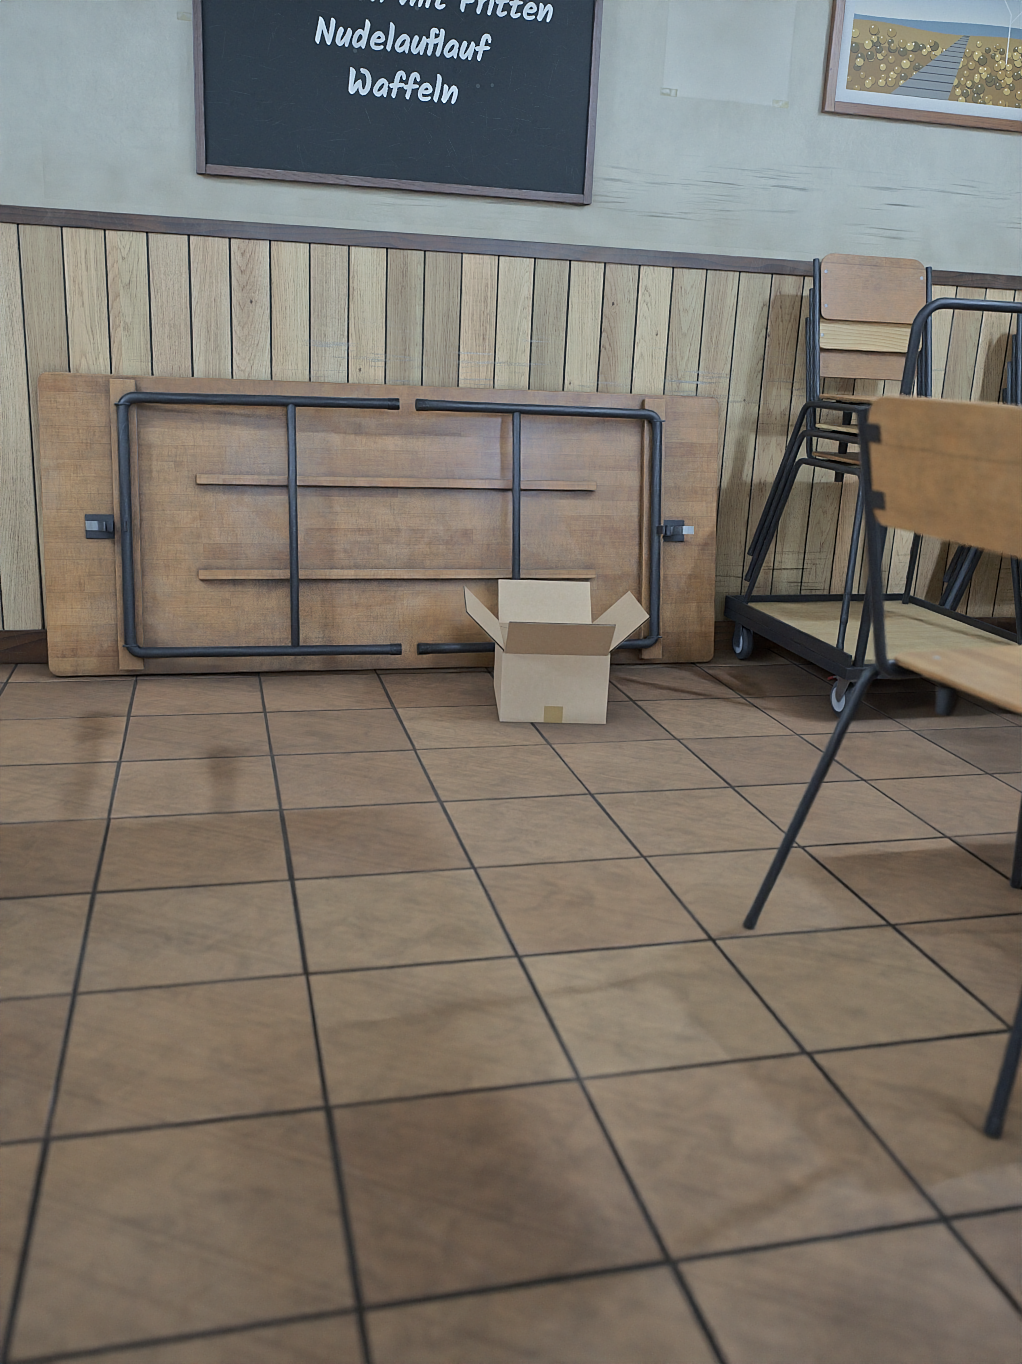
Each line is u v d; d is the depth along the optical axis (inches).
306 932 69.83
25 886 73.89
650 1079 57.29
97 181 111.57
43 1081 54.97
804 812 70.36
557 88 118.63
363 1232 46.65
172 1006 61.55
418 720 109.71
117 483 116.08
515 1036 60.40
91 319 114.70
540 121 119.10
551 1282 44.65
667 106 122.45
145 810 86.31
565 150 120.46
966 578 139.78
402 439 123.40
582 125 120.19
